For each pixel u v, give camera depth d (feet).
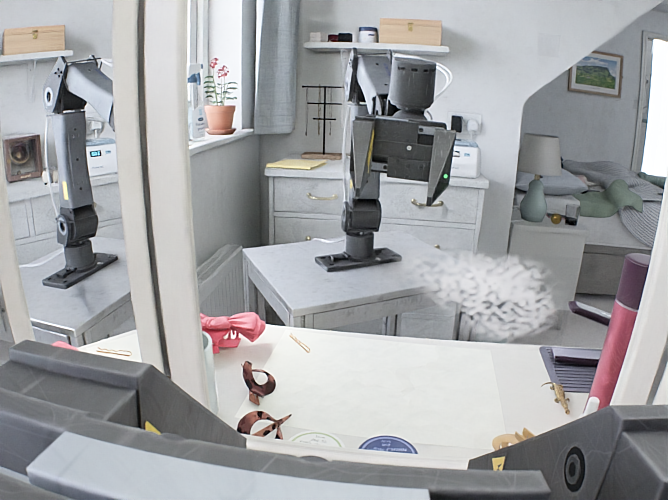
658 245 0.974
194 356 1.227
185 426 0.288
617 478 0.199
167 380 0.254
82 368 0.217
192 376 1.251
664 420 0.203
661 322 1.016
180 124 1.034
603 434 0.221
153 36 0.972
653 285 0.994
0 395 0.166
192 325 1.198
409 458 1.261
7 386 0.194
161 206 1.102
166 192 1.088
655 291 0.995
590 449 0.231
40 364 0.219
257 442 1.310
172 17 0.953
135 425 0.216
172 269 1.152
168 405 0.257
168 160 1.062
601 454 0.218
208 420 0.340
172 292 1.173
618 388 1.110
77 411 0.168
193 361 1.233
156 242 1.135
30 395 0.191
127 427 0.164
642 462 0.181
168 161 1.063
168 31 0.964
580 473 0.235
